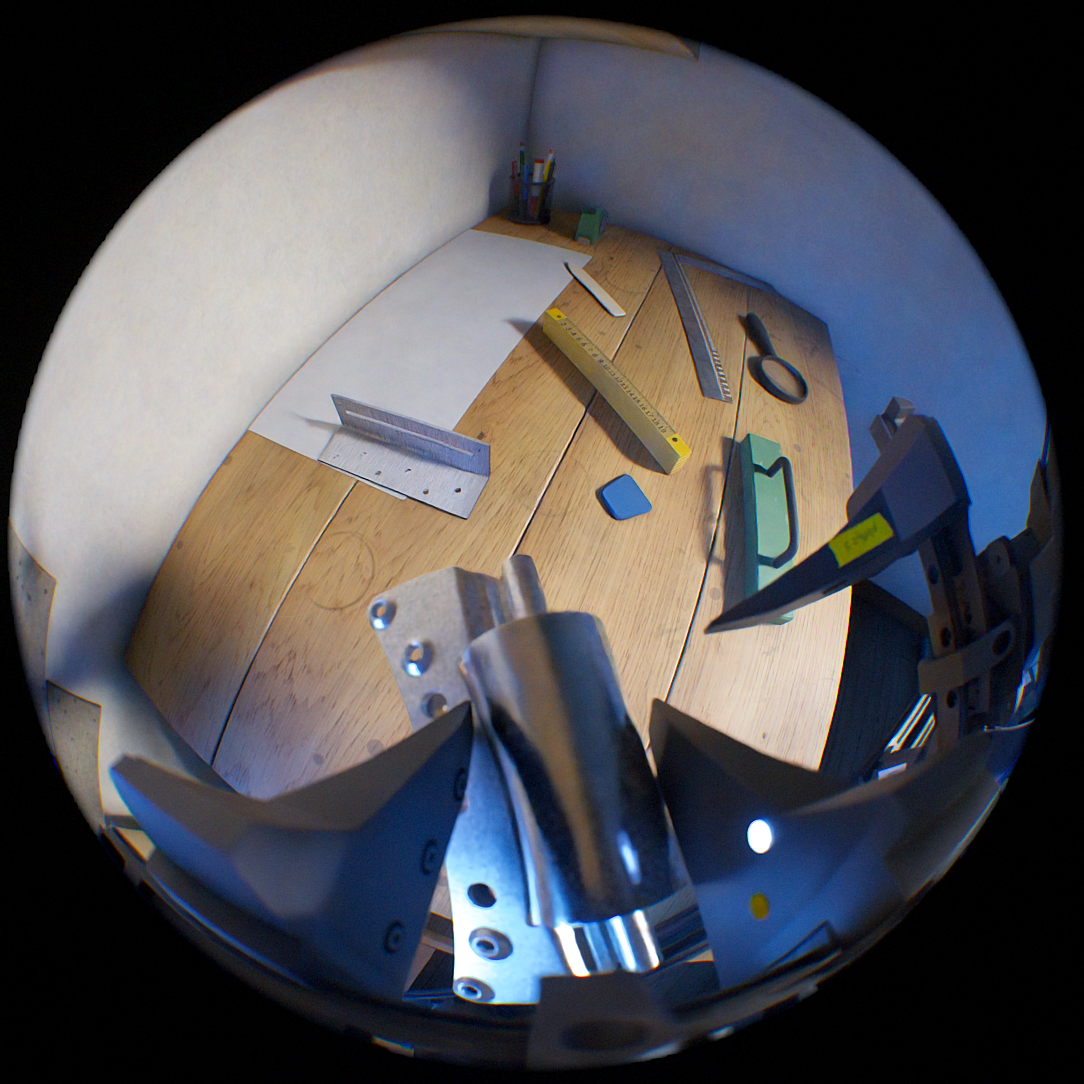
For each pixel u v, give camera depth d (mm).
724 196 512
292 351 399
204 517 336
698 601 349
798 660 331
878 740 1082
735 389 463
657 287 545
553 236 592
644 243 618
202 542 326
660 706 91
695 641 333
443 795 71
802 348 537
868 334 586
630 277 549
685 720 81
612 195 614
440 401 409
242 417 371
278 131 145
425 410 403
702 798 63
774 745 298
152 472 267
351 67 104
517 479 380
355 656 305
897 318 500
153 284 160
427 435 351
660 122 409
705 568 362
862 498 111
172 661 274
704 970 699
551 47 251
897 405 92
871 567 90
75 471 156
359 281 440
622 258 577
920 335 484
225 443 361
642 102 373
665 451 382
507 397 419
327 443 380
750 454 393
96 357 134
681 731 75
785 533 357
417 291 492
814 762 290
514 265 534
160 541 305
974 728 53
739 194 491
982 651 53
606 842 67
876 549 78
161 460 275
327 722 280
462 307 479
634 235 630
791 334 550
